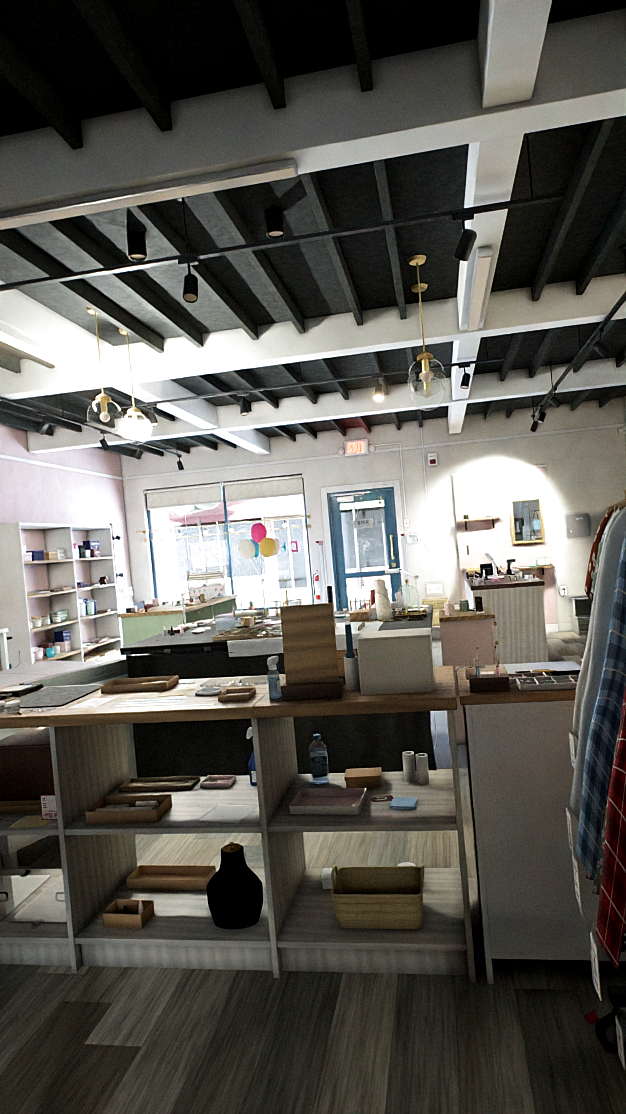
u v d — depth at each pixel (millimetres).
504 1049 1873
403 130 2303
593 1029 1919
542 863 2110
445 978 2195
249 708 2243
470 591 6819
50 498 8245
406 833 3303
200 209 3212
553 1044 1876
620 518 1326
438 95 2279
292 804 2379
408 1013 2047
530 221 3628
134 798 2539
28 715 2393
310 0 2040
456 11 2131
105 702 2504
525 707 2103
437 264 4095
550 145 2922
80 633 8001
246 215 3306
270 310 4638
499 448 9258
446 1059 1855
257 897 2385
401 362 6284
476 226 3112
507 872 2129
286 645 2320
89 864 2530
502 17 1860
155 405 5849
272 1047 1954
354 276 4172
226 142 2406
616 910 954
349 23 2011
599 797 1177
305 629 2309
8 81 2270
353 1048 1924
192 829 2305
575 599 8952
